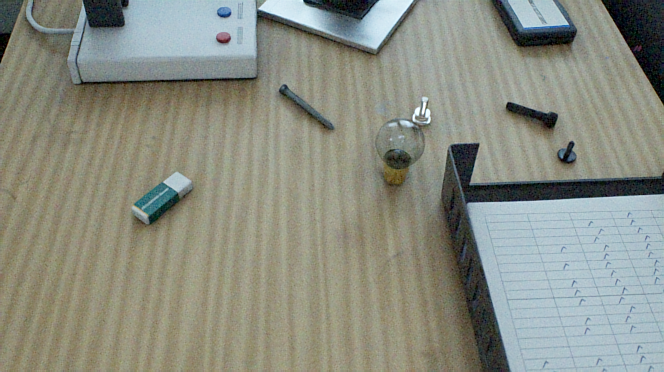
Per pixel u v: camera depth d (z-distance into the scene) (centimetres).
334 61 80.0
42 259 60.3
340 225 64.1
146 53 74.2
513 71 80.1
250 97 75.3
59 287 58.5
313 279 60.0
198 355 54.8
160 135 71.0
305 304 58.4
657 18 84.6
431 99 76.2
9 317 56.4
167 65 74.4
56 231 62.4
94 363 54.0
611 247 62.6
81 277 59.2
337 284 59.8
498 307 58.0
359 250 62.3
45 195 65.1
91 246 61.4
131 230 62.8
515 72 80.0
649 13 86.2
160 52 74.4
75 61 73.2
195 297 58.4
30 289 58.2
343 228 63.9
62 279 59.0
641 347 55.9
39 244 61.3
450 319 57.9
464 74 79.3
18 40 80.5
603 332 56.7
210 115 73.2
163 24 77.7
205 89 75.9
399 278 60.4
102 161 68.3
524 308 58.0
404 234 63.7
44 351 54.5
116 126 71.6
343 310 58.1
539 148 71.8
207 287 59.1
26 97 74.0
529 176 69.1
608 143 72.7
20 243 61.3
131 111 73.2
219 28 77.6
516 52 82.5
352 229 63.8
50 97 74.2
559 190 67.4
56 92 74.7
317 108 74.6
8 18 180.1
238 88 76.2
